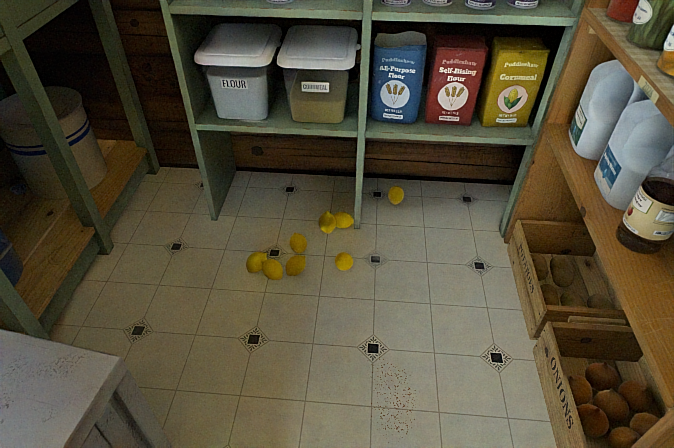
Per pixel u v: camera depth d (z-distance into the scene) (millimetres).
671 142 956
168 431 1148
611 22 1018
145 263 1548
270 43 1349
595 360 1276
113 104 1764
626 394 1153
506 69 1280
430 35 1488
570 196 1451
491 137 1366
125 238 1632
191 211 1734
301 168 1900
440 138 1381
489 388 1227
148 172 1889
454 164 1805
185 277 1504
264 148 1835
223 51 1307
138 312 1405
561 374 1110
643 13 892
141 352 1307
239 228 1668
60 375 314
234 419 1169
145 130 1778
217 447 1120
